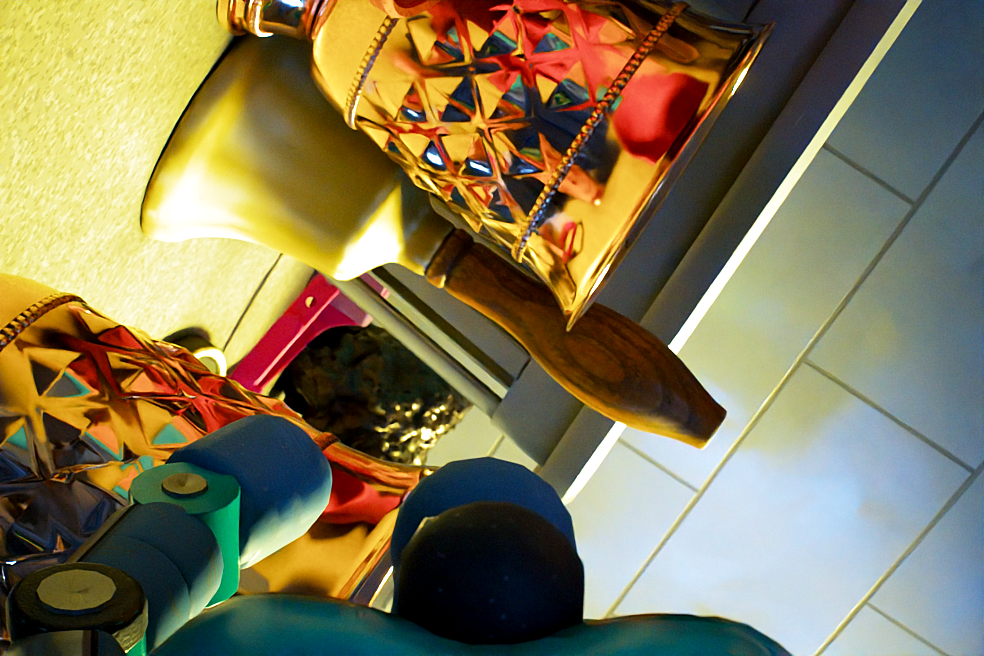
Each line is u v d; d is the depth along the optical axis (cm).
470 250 50.5
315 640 14.0
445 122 42.8
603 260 41.8
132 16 39.7
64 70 38.0
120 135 44.1
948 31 79.5
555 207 42.4
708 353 91.3
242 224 50.2
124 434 30.0
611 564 99.4
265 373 71.7
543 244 43.2
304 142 48.9
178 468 23.1
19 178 39.5
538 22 42.0
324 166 49.0
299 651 13.9
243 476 23.1
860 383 89.0
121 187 46.7
